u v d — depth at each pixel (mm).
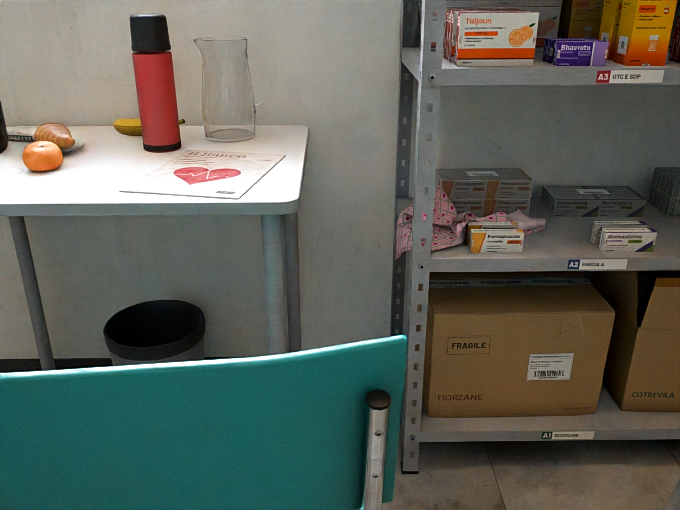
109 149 1330
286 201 1021
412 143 1592
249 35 1485
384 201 1651
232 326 1791
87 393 479
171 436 514
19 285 1732
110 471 527
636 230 1299
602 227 1333
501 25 1133
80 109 1547
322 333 1804
